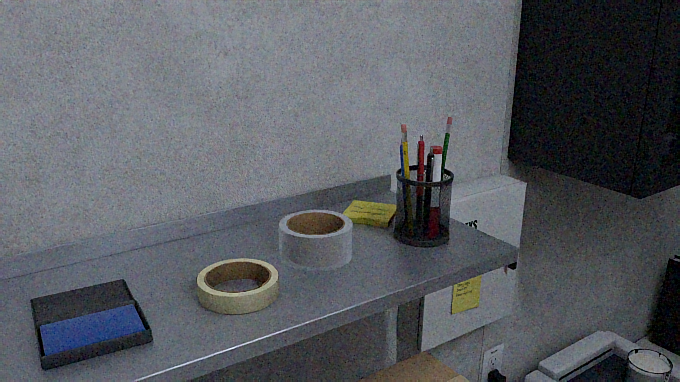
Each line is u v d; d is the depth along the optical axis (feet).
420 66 3.431
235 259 2.484
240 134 2.909
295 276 2.511
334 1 2.994
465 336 4.407
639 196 3.324
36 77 2.328
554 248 4.752
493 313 4.100
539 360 5.121
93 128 2.509
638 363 4.618
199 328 2.129
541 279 4.772
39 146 2.407
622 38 3.236
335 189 3.308
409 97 3.449
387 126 3.417
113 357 1.955
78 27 2.364
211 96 2.770
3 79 2.263
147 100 2.606
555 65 3.630
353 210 3.136
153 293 2.363
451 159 3.790
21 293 2.345
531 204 4.409
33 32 2.277
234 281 2.465
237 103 2.854
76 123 2.464
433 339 3.806
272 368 3.441
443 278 2.538
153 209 2.764
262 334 2.097
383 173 3.500
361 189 3.414
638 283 5.799
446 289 3.737
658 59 3.089
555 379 4.702
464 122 3.763
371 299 2.335
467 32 3.563
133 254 2.698
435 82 3.530
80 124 2.475
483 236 2.913
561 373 4.723
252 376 3.375
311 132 3.138
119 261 2.629
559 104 3.659
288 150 3.089
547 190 4.475
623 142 3.347
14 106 2.312
